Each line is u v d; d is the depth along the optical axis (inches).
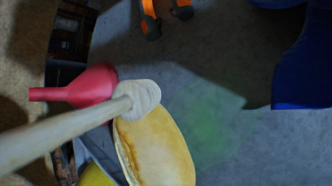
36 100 4.98
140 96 2.24
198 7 4.80
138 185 3.77
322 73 2.24
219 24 4.39
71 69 53.80
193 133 5.14
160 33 5.32
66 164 65.26
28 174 6.68
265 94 3.68
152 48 6.20
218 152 4.58
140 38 6.67
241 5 3.86
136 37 6.85
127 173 4.26
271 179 3.44
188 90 5.22
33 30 5.55
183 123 5.38
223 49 4.39
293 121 3.16
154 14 5.60
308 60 2.36
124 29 7.50
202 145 4.94
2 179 4.54
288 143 3.22
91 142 9.98
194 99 5.09
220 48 4.45
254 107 3.89
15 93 5.56
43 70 7.16
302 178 2.78
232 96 4.30
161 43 5.89
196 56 4.98
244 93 4.07
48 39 6.77
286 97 3.00
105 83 7.23
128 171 3.90
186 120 5.30
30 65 6.17
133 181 3.86
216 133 4.63
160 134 3.97
